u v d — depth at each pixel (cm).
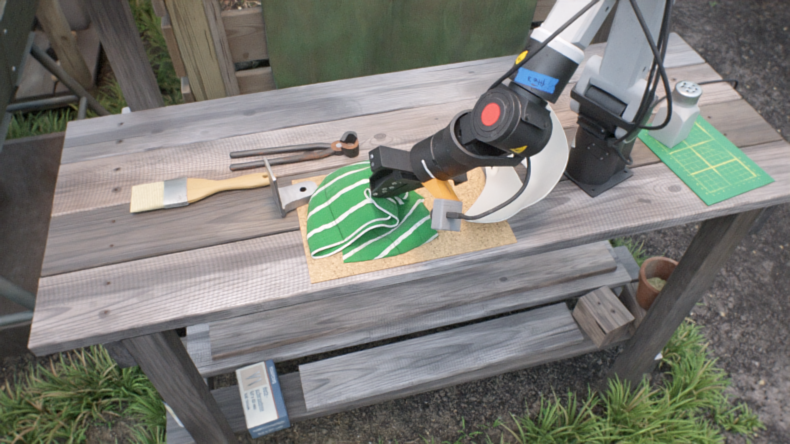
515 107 58.0
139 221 82.0
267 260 77.4
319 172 88.2
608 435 130.3
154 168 88.9
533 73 57.4
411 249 77.9
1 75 115.7
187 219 82.2
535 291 131.0
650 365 126.6
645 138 92.7
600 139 79.5
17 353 147.9
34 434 133.1
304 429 137.2
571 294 131.3
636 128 70.2
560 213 82.7
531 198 75.3
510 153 65.4
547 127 60.1
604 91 76.9
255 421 108.3
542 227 81.1
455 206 67.4
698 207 83.5
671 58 107.8
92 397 130.6
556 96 58.9
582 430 135.7
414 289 128.8
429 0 125.8
